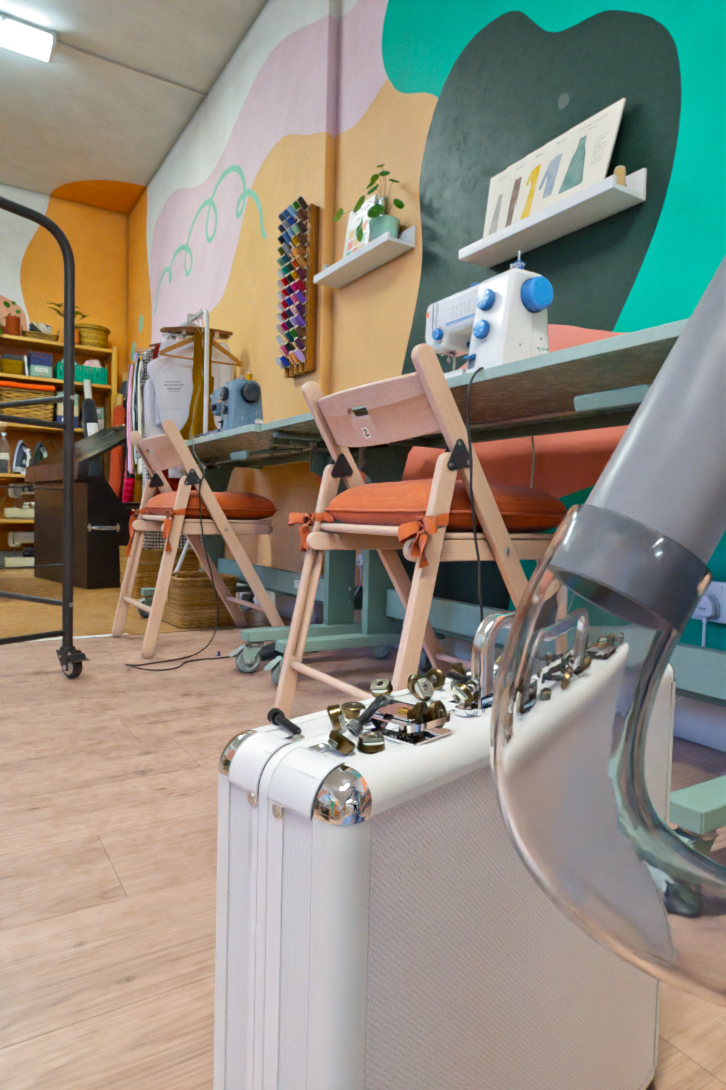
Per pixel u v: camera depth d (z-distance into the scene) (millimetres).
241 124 3672
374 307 2647
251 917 324
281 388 3252
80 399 5714
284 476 3227
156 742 1427
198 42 3679
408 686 431
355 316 2768
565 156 1775
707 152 1498
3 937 769
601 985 487
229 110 3823
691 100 1530
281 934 310
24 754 1338
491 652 401
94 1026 641
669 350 934
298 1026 304
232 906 336
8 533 5298
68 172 5144
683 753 1444
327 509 1529
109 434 4577
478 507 1248
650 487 133
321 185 2906
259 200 3468
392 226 2431
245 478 3639
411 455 2442
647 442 138
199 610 2846
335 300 2907
